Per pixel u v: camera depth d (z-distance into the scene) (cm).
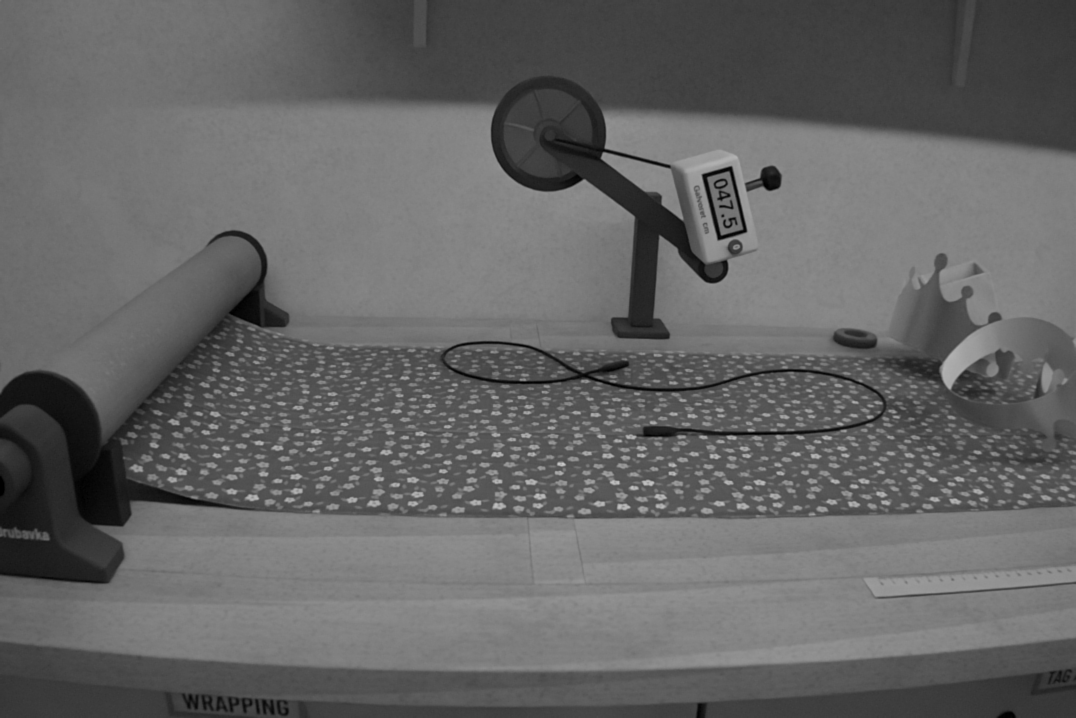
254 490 71.9
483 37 113.1
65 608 54.2
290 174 117.2
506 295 124.2
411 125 116.2
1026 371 93.8
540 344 114.0
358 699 52.4
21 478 52.7
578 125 82.0
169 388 84.2
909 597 60.3
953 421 93.1
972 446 86.5
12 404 59.3
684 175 75.8
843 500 74.7
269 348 103.4
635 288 117.7
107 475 63.6
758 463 81.6
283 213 118.8
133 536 63.9
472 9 111.8
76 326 121.8
